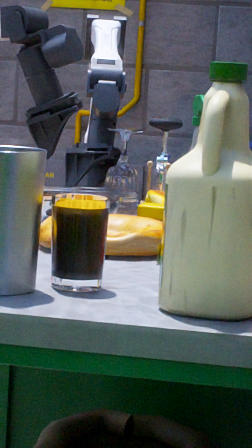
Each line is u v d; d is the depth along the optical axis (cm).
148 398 178.0
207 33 318.1
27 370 180.6
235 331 114.8
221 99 118.1
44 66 196.8
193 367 114.7
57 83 198.5
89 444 166.2
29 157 124.4
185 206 118.7
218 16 317.2
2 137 331.2
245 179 117.4
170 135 323.4
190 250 119.0
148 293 133.0
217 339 113.6
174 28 319.4
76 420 162.2
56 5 323.6
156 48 320.9
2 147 132.8
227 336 113.4
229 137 120.5
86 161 219.2
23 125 330.0
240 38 316.7
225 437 176.7
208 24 317.8
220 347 113.7
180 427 161.5
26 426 181.8
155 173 325.3
